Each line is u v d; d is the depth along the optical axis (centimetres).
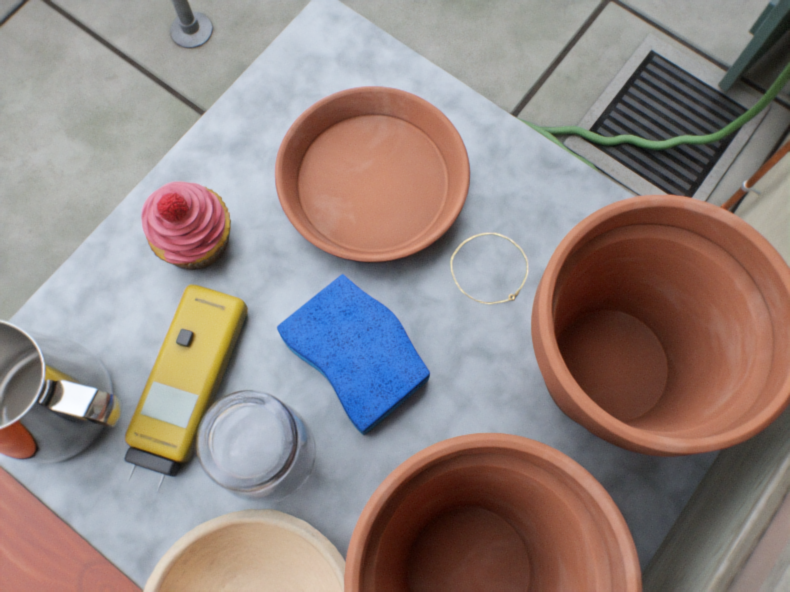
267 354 57.4
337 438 55.7
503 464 44.6
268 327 58.0
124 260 59.5
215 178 61.5
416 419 56.1
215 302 56.1
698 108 160.5
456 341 57.8
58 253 150.8
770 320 46.8
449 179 60.7
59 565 52.8
